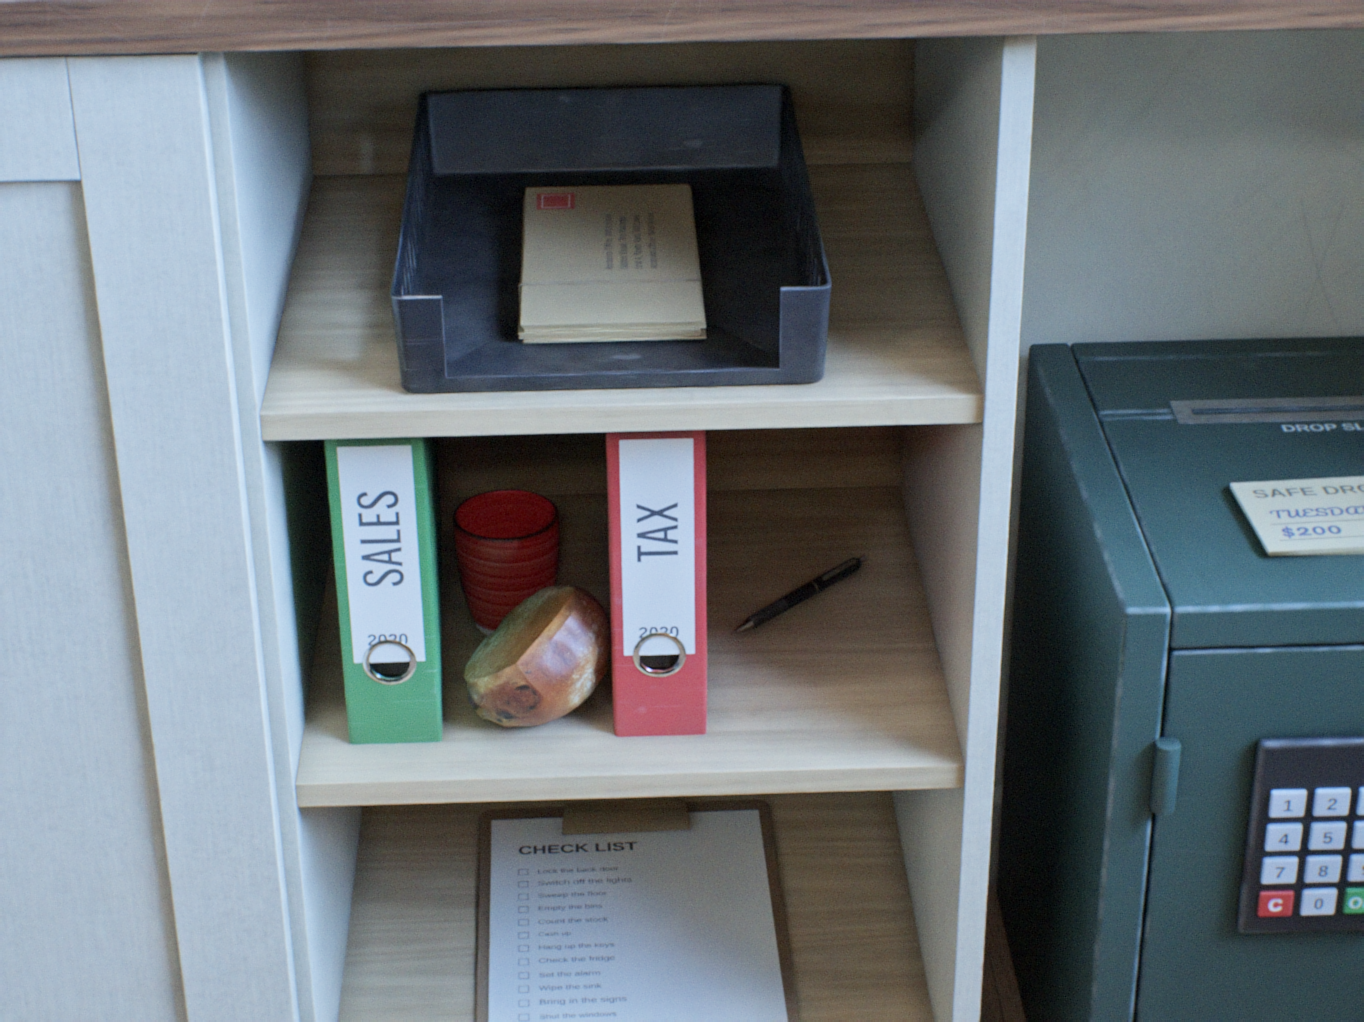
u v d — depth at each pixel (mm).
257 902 1676
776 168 1851
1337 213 1923
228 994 1710
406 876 2024
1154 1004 1755
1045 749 1906
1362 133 1894
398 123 1847
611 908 1980
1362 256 1940
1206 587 1626
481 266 1709
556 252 1695
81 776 1634
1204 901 1715
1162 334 1964
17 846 1657
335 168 1861
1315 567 1646
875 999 1893
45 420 1515
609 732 1710
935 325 1635
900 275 1702
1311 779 1659
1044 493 1882
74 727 1616
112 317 1477
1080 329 1960
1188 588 1625
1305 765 1654
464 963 1932
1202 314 1958
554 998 1889
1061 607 1823
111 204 1445
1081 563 1742
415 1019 1877
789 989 1898
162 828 1655
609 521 1630
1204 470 1759
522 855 2039
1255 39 1856
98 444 1524
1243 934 1729
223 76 1432
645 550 1639
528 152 1841
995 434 1556
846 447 1984
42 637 1585
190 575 1559
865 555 1893
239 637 1581
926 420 1556
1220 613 1607
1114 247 1929
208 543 1549
